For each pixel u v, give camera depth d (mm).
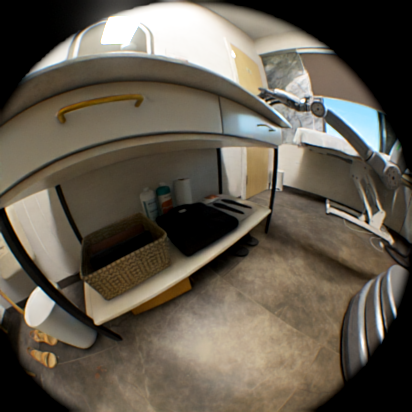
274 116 350
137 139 196
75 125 107
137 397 145
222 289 561
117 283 346
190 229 558
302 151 1276
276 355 245
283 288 488
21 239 266
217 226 559
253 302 471
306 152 1232
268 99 388
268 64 752
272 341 299
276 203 1323
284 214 1089
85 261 354
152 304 481
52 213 435
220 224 557
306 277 493
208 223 587
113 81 104
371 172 469
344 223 777
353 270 373
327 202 1083
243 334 359
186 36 297
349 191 874
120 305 328
